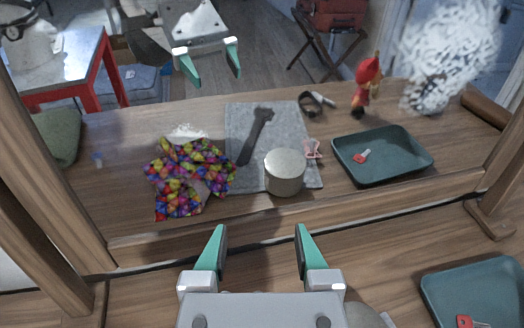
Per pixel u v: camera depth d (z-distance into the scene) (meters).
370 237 0.460
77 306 0.329
